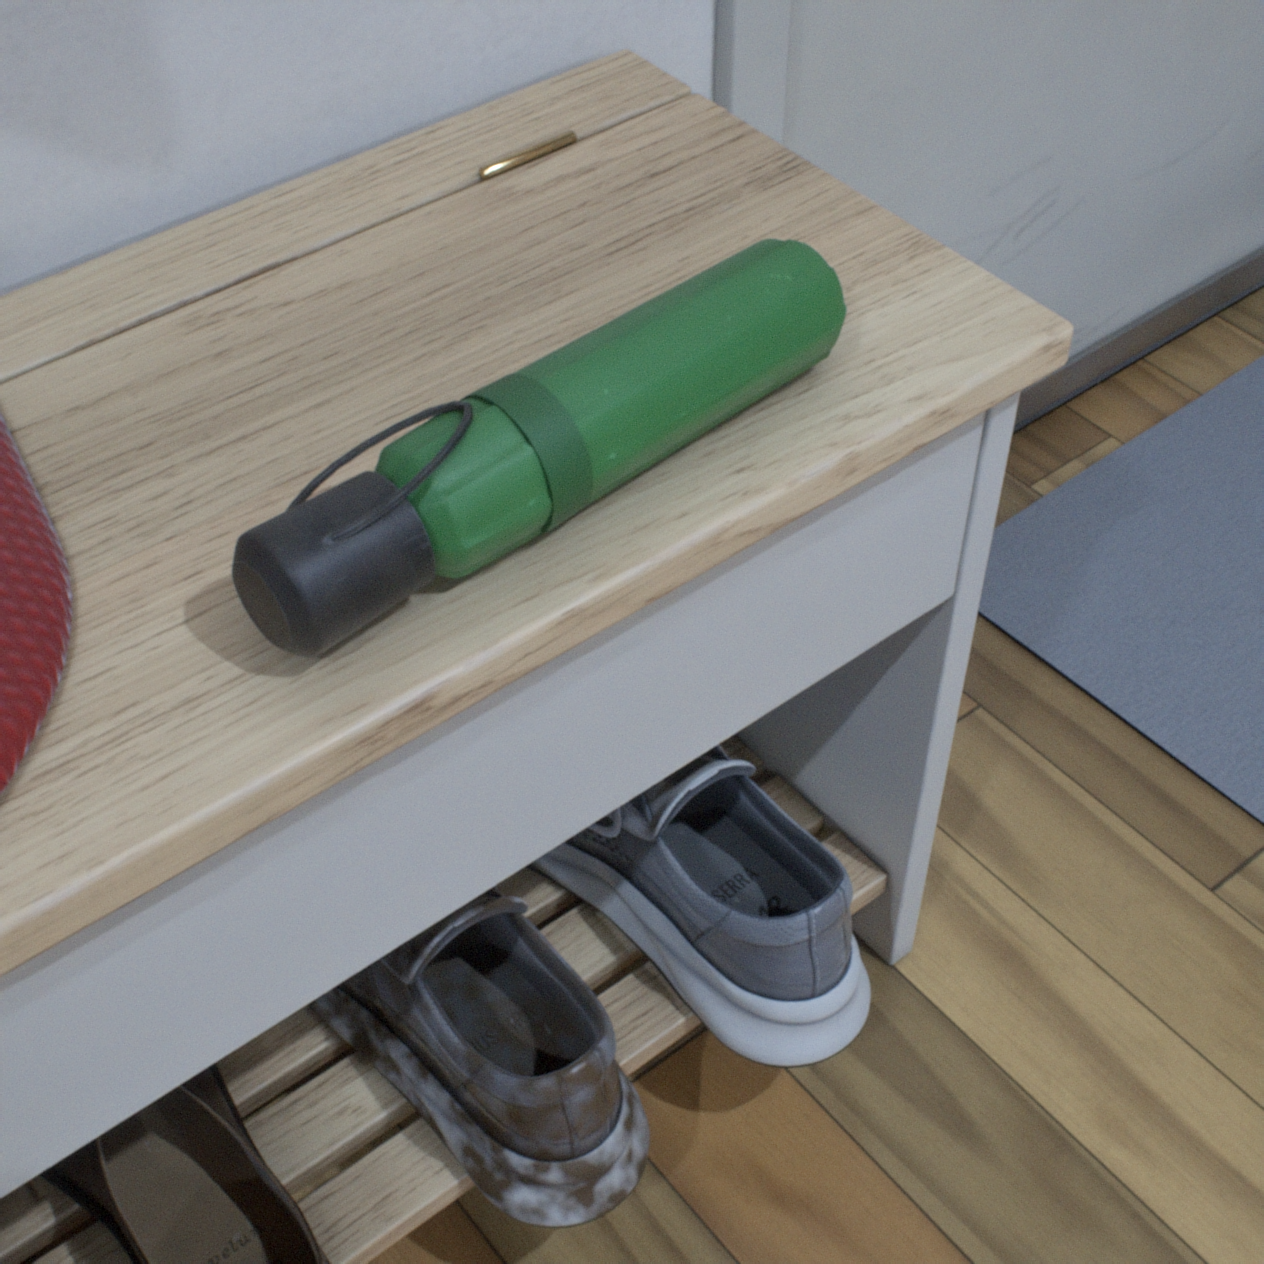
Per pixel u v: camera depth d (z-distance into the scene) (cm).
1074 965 101.3
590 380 58.8
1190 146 127.1
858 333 68.6
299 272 71.5
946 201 111.7
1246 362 140.2
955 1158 93.1
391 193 75.5
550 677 63.0
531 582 59.1
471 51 80.9
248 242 73.0
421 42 78.9
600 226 73.8
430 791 62.2
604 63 83.2
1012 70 108.2
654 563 60.0
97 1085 59.6
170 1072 61.9
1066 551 124.3
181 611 58.2
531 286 70.8
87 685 55.9
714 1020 88.1
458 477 55.9
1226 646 117.9
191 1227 79.9
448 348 68.0
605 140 78.5
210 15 71.4
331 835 60.0
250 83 74.4
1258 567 123.2
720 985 87.1
